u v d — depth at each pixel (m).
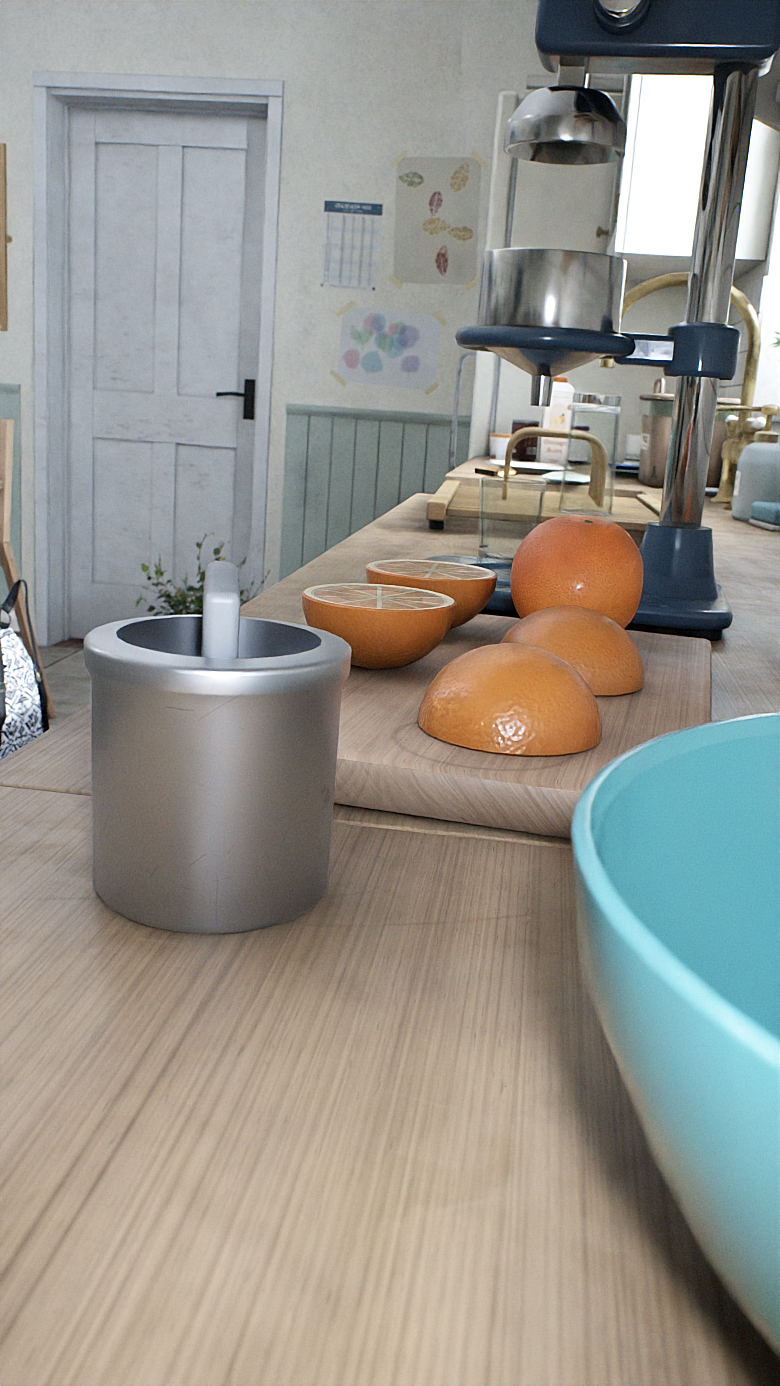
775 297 2.595
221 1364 0.192
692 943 0.250
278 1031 0.292
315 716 0.338
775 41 0.798
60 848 0.395
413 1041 0.292
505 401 3.350
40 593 4.731
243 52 4.188
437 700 0.480
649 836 0.246
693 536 0.886
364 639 0.560
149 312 4.608
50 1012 0.294
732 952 0.261
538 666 0.475
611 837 0.223
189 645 0.382
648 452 2.515
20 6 4.249
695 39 0.806
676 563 0.887
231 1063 0.277
